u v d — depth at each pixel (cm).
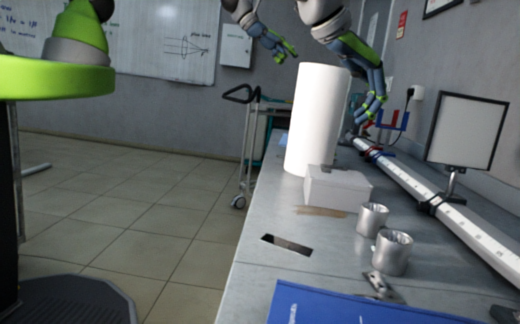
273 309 26.5
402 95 159.6
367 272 38.7
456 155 58.2
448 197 58.5
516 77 79.3
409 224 57.1
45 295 102.6
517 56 80.3
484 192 81.8
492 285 39.7
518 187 73.5
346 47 47.6
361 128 131.6
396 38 178.9
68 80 65.4
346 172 66.2
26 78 55.4
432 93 126.7
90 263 163.1
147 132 405.7
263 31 95.6
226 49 361.8
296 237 46.1
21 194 145.7
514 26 83.6
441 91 55.4
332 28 45.3
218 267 177.5
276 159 92.8
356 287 36.0
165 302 144.3
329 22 45.2
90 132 409.9
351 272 39.0
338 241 46.7
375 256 40.8
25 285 106.2
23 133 401.6
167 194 271.3
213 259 184.5
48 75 59.7
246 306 30.6
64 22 77.9
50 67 59.9
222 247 198.8
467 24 105.2
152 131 405.0
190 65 381.2
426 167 112.2
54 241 176.9
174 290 153.5
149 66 384.1
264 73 380.2
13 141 138.3
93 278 114.7
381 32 213.6
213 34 371.4
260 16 365.4
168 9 367.2
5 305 94.5
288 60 375.2
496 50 88.4
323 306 27.7
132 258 174.2
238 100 207.9
